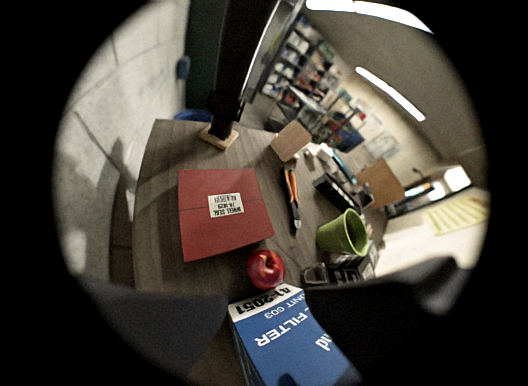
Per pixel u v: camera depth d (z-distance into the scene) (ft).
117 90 0.520
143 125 1.084
